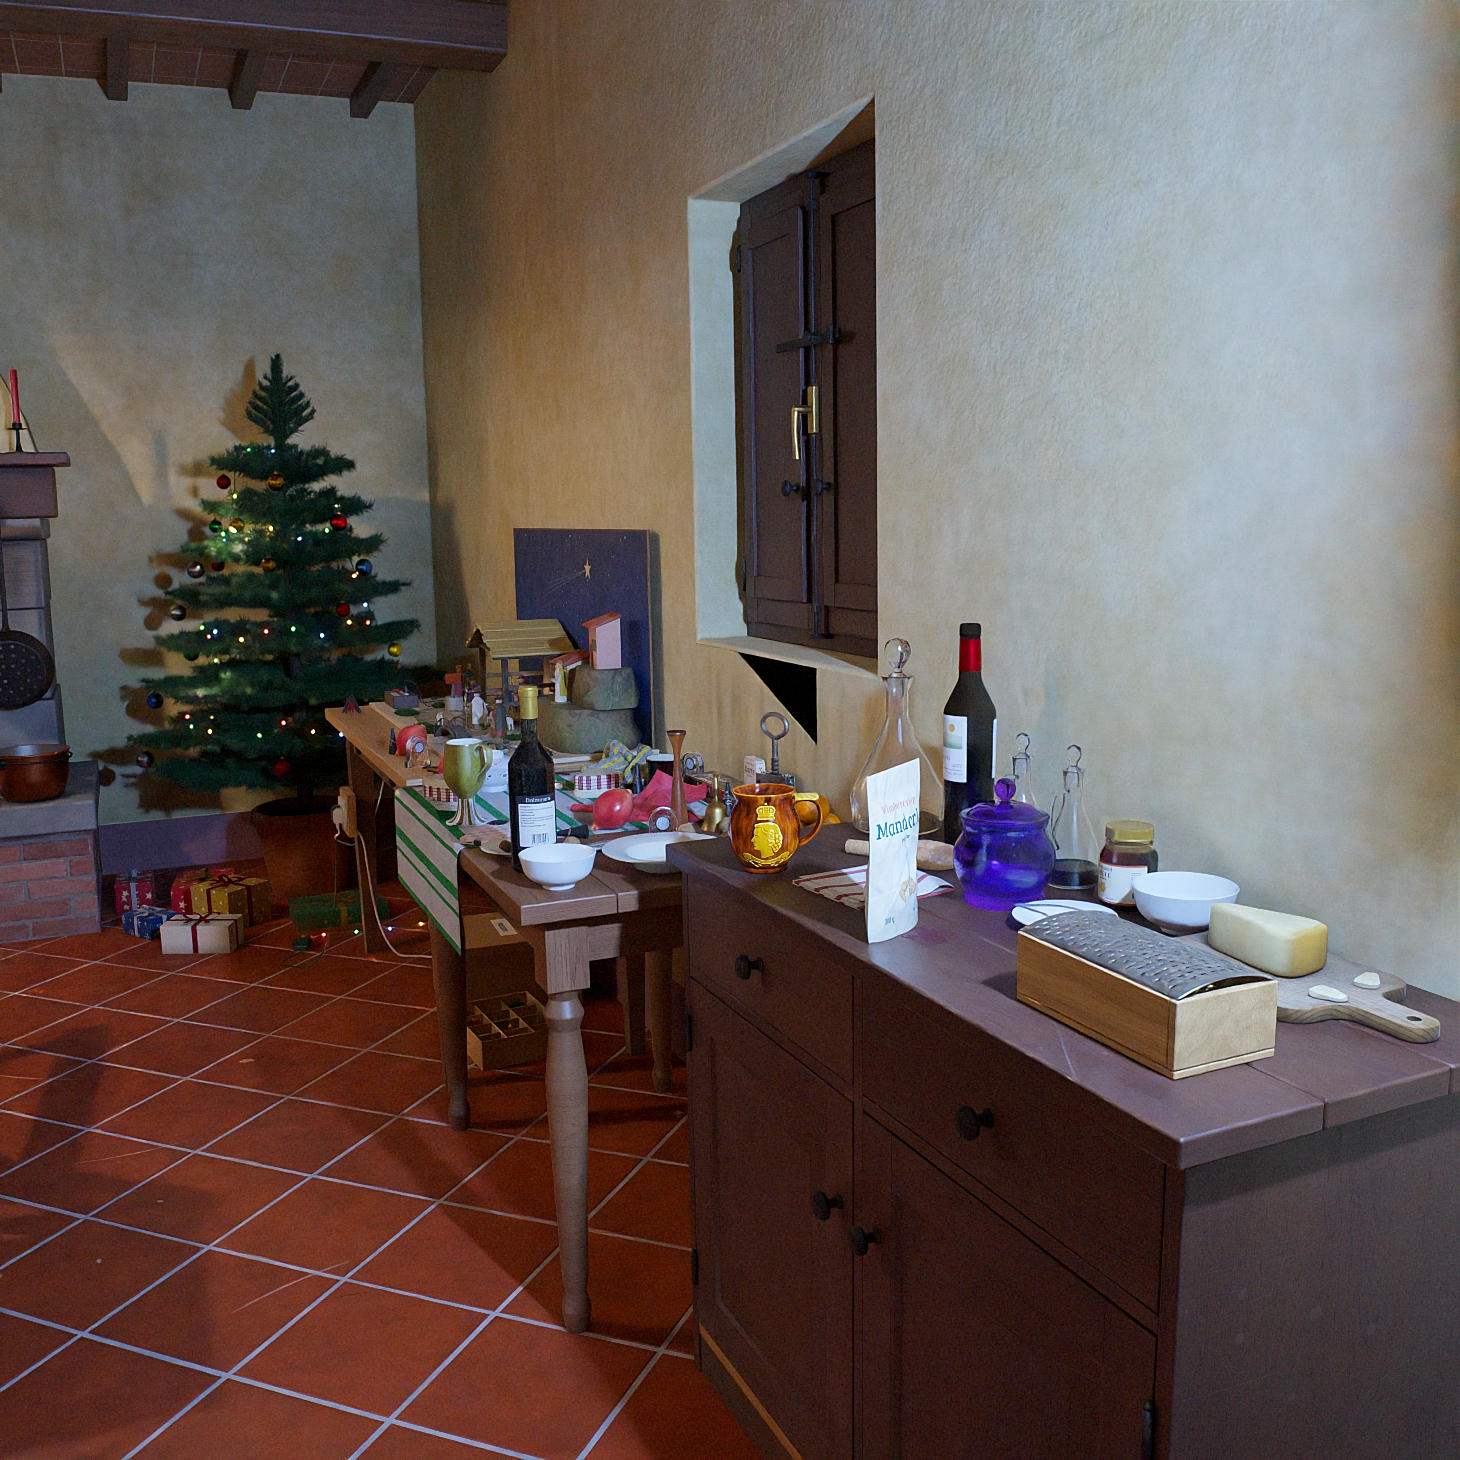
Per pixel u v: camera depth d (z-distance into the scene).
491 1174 2.832
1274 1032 1.209
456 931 2.458
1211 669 1.646
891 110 2.195
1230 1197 1.110
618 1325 2.289
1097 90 1.742
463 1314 2.326
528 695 2.210
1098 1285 1.199
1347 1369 1.201
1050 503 1.906
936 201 2.100
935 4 2.056
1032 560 1.954
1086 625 1.856
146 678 4.882
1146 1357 1.143
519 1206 2.697
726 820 2.482
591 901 2.104
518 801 2.219
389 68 4.714
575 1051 2.189
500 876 2.229
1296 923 1.383
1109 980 1.238
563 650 3.749
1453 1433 1.280
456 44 4.079
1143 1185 1.132
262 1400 2.091
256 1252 2.529
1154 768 1.753
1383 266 1.371
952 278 2.078
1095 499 1.817
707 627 3.120
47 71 4.797
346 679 4.854
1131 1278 1.154
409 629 4.789
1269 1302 1.146
